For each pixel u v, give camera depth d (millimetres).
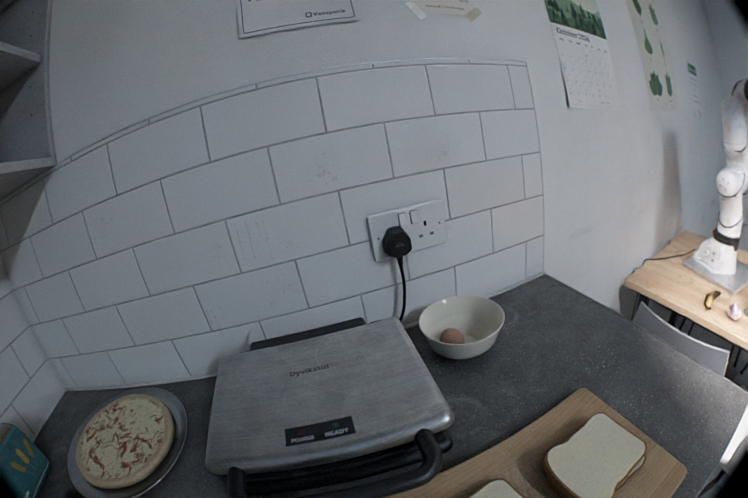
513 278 687
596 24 584
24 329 385
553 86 597
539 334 504
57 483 206
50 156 353
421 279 620
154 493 261
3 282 346
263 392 364
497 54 545
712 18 784
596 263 789
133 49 373
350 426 301
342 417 316
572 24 566
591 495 166
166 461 327
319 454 273
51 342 436
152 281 487
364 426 300
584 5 559
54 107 343
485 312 550
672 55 727
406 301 625
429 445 267
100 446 311
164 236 475
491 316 535
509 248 661
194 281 509
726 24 691
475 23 516
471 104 553
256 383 380
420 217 575
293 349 442
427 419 296
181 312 516
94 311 461
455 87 537
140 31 366
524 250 675
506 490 226
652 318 541
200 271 508
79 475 242
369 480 308
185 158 454
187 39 401
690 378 246
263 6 418
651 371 307
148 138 426
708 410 180
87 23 316
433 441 272
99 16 322
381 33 484
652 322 541
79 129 378
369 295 601
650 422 231
